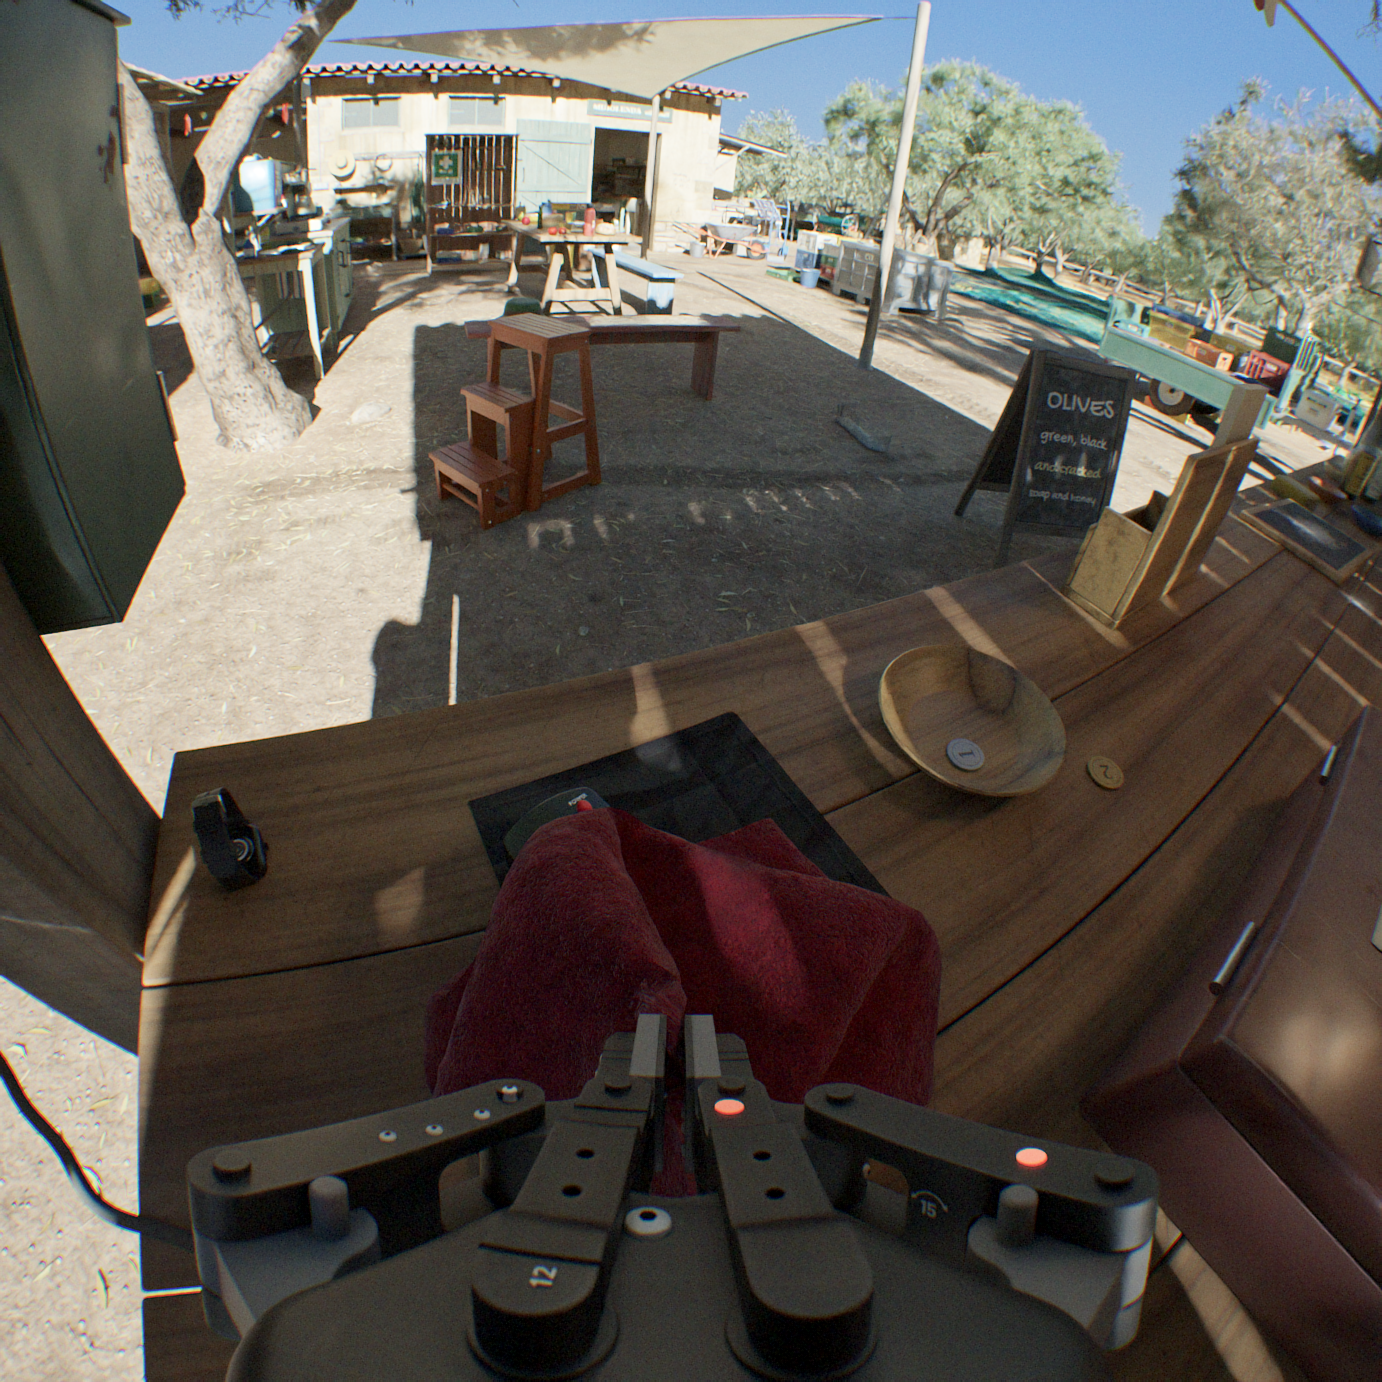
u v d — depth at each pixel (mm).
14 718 147
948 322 7328
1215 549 592
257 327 3320
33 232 133
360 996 187
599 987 148
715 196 12386
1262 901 180
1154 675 395
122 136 188
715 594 1975
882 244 4122
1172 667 403
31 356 139
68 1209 363
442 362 3845
